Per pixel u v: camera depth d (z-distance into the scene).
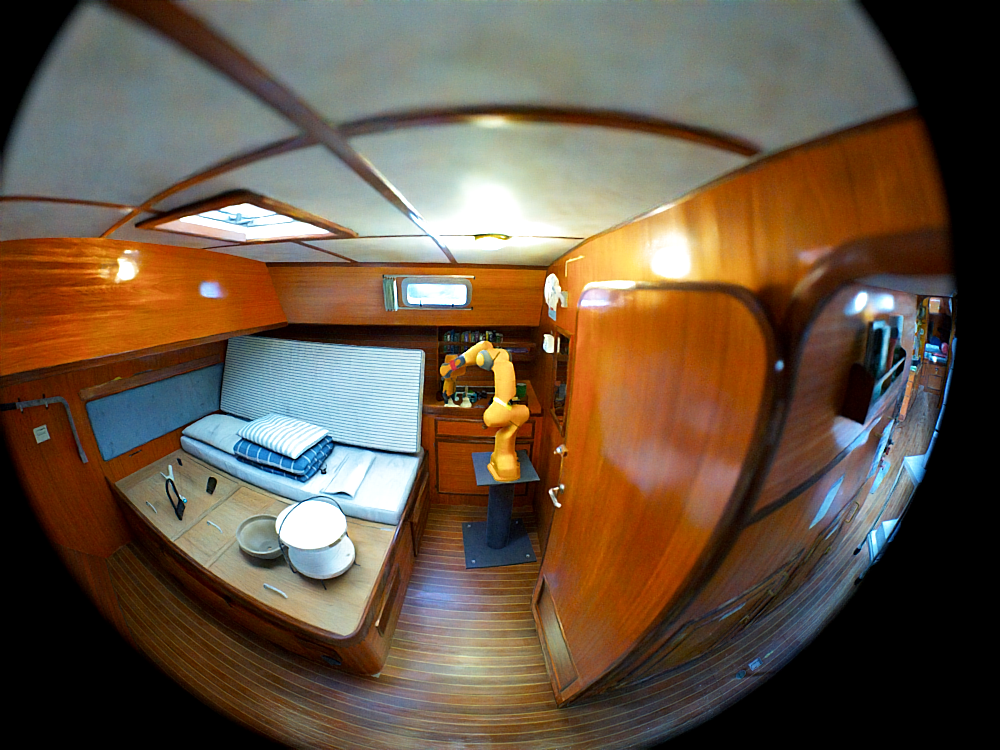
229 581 0.548
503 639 0.771
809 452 0.255
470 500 1.963
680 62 0.154
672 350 0.466
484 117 0.303
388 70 0.209
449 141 0.373
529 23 0.151
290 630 0.461
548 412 1.760
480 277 1.991
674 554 0.315
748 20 0.074
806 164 0.180
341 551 0.891
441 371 1.880
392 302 1.967
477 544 1.529
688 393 0.407
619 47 0.160
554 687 0.401
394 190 0.571
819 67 0.061
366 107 0.271
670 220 0.556
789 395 0.225
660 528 0.382
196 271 1.103
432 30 0.161
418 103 0.274
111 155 0.163
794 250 0.228
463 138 0.364
